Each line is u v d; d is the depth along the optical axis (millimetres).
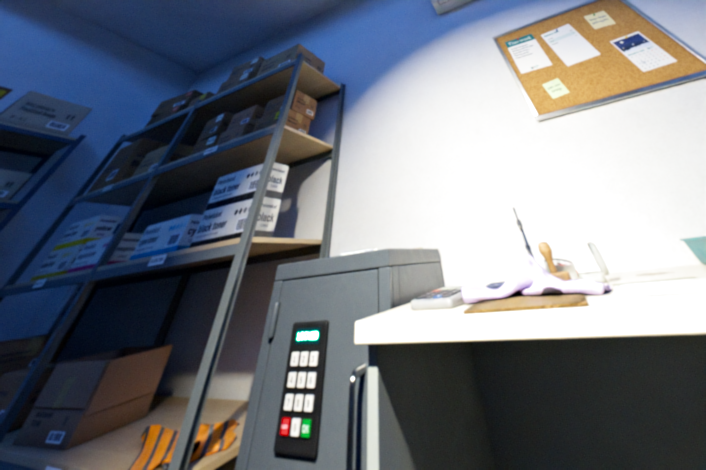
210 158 1291
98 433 732
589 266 700
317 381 528
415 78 1454
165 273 1352
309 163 1417
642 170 773
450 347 589
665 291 353
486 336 343
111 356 954
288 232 1202
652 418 509
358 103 1542
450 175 1025
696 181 709
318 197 1248
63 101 1875
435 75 1399
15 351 1076
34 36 2158
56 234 1868
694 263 625
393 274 610
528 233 803
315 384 527
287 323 631
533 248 775
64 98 2167
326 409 502
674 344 548
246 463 506
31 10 2202
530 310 342
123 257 1184
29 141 1785
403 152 1189
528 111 1043
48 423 741
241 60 2881
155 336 1178
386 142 1268
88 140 2192
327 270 666
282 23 2756
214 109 1696
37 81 2075
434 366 512
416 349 485
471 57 1362
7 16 2073
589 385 564
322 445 474
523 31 1298
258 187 907
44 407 776
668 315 289
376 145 1285
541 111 1008
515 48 1254
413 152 1165
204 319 1120
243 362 943
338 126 1459
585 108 947
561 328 318
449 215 936
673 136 790
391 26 1908
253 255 1149
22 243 1737
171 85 2924
